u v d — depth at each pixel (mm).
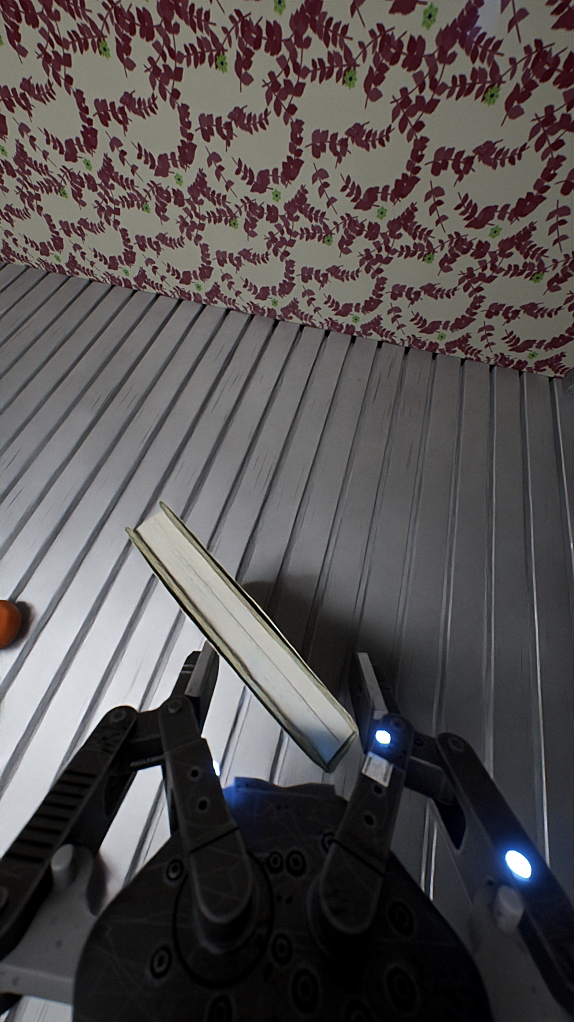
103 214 524
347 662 356
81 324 575
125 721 116
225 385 517
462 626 362
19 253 629
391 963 67
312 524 414
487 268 440
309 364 541
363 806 90
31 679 333
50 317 582
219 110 386
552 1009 67
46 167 490
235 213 470
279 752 319
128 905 73
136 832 283
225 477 442
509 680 340
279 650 158
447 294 480
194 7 330
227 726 318
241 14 325
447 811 112
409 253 451
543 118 326
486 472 453
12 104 438
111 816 106
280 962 67
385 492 436
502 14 286
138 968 65
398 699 330
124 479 439
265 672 153
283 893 77
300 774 303
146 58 368
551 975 69
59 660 341
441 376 533
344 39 320
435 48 310
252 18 325
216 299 592
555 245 402
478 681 339
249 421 486
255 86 362
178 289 597
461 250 432
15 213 564
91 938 69
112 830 283
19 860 78
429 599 375
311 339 568
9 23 376
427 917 74
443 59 314
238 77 360
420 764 114
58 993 68
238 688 332
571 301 445
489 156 357
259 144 401
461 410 508
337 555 396
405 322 531
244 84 364
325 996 63
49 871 79
